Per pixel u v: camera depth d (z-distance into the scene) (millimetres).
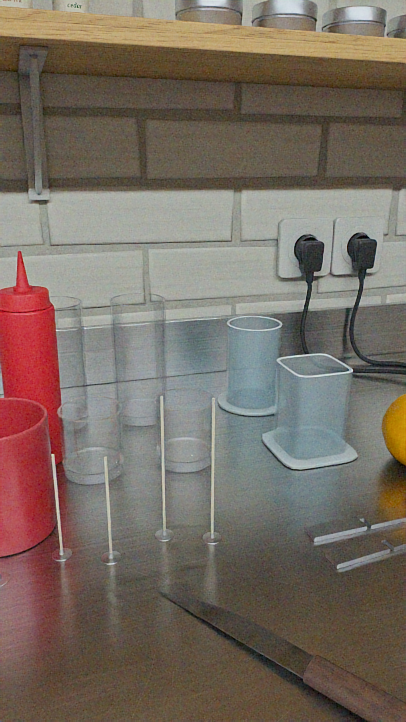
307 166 777
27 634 357
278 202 780
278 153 758
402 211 843
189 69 614
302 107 749
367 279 861
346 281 851
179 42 502
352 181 807
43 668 333
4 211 679
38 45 494
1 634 357
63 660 339
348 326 860
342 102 763
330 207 806
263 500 502
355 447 597
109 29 482
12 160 664
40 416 458
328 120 769
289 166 769
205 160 732
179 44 502
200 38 506
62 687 321
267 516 479
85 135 680
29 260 703
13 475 411
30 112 648
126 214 722
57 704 311
